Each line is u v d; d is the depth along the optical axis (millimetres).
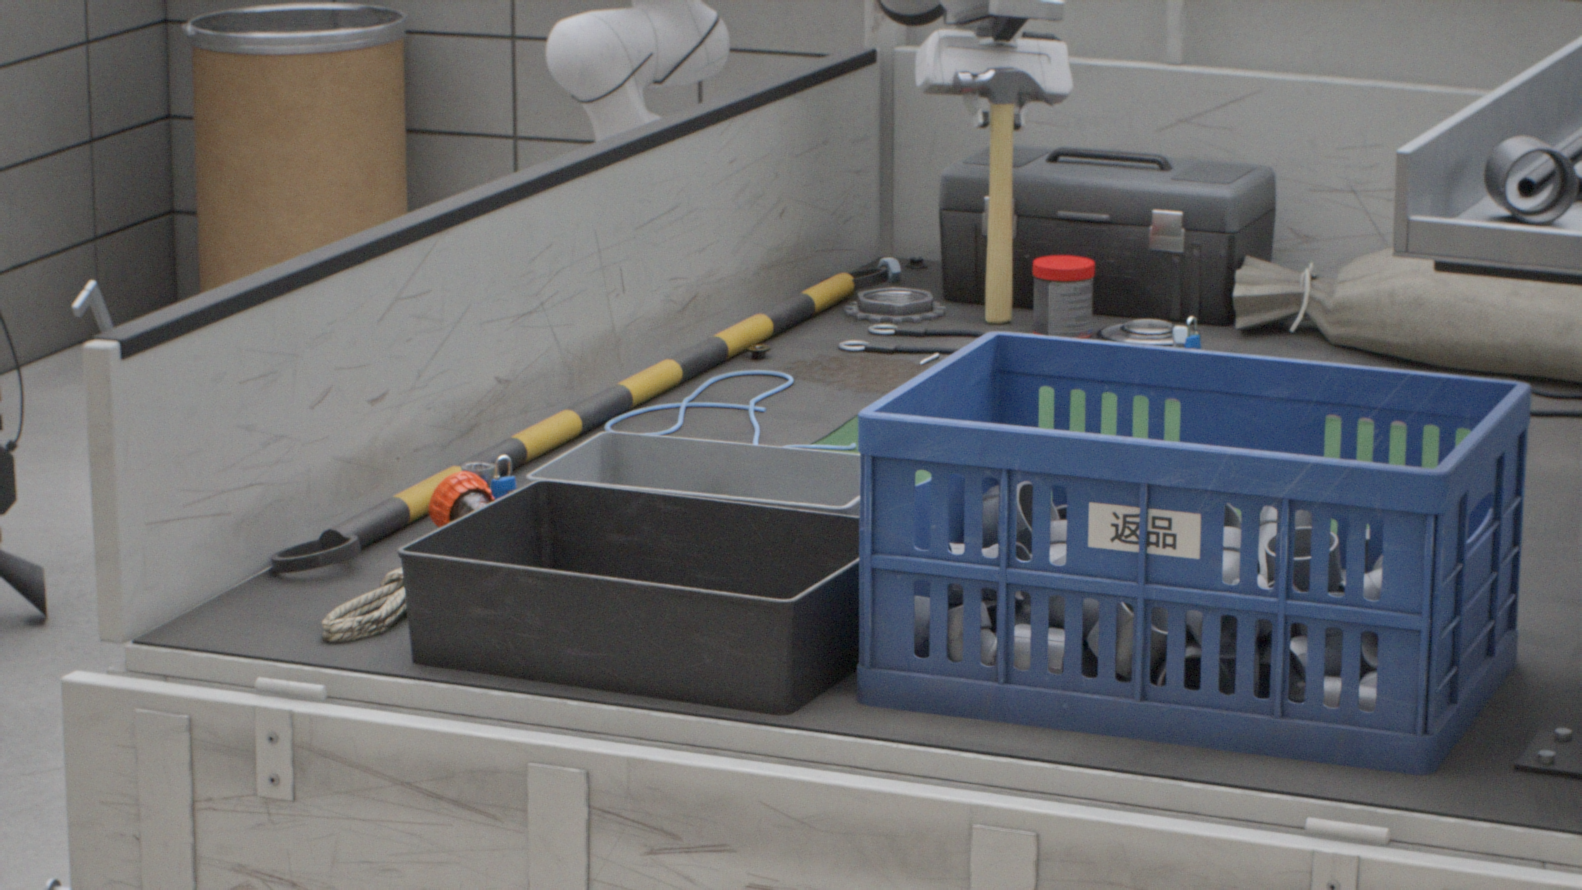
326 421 4078
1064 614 3556
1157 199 5006
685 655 3575
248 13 7644
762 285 5080
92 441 3709
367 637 3779
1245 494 3397
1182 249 5010
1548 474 4367
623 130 5234
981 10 4948
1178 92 5207
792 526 3799
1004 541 3486
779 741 3538
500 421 4448
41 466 6921
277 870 3698
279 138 7431
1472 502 3475
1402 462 4385
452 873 3626
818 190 5207
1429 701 3400
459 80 7714
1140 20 5270
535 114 7677
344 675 3689
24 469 6903
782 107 5057
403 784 3617
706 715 3564
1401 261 4833
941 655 3552
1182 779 3409
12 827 5180
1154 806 3421
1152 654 3495
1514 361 4759
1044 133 5298
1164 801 3416
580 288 4588
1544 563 4034
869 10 5340
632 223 4693
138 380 3726
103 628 3775
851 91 5264
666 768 3509
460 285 4309
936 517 3509
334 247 4071
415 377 4245
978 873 3420
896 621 3557
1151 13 5261
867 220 5382
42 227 7625
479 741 3573
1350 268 4925
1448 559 3410
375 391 4166
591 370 4647
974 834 3410
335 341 4070
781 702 3554
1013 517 3482
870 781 3453
